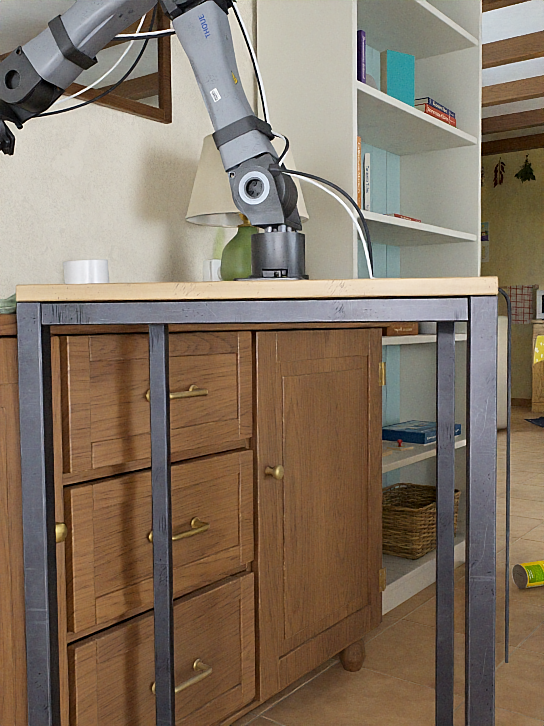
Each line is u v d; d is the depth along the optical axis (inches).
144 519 48.93
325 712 66.28
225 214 75.73
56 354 42.78
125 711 48.06
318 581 65.29
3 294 60.86
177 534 49.07
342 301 27.38
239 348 55.76
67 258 65.75
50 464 29.89
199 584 54.15
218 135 35.62
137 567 48.55
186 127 77.06
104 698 46.65
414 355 112.17
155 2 38.28
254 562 58.58
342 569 68.40
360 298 27.32
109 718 47.02
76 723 44.77
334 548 67.22
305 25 81.01
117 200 70.07
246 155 35.33
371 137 100.41
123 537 47.53
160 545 46.13
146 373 48.72
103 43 38.85
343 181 79.29
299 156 82.31
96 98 44.46
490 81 212.41
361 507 70.82
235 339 55.37
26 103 39.38
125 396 47.35
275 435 59.53
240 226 70.42
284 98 83.06
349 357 68.64
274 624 60.10
